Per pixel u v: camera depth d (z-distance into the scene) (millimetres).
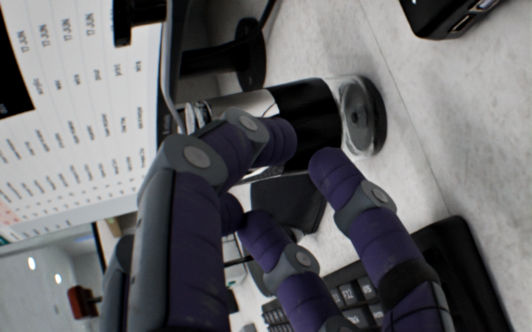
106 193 446
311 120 235
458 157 220
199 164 108
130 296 76
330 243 370
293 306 173
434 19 177
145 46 250
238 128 140
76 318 400
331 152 188
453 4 166
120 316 101
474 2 165
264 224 192
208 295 77
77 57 219
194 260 82
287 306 176
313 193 339
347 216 177
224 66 410
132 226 975
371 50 262
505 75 184
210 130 128
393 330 131
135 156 396
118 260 115
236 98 224
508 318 212
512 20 173
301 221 356
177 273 76
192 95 558
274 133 161
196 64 391
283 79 381
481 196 213
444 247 213
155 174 103
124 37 155
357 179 182
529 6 164
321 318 169
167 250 80
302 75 347
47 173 328
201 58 393
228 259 652
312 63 329
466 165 217
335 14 287
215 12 544
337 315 174
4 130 231
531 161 183
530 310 199
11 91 202
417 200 256
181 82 556
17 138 251
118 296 106
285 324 471
